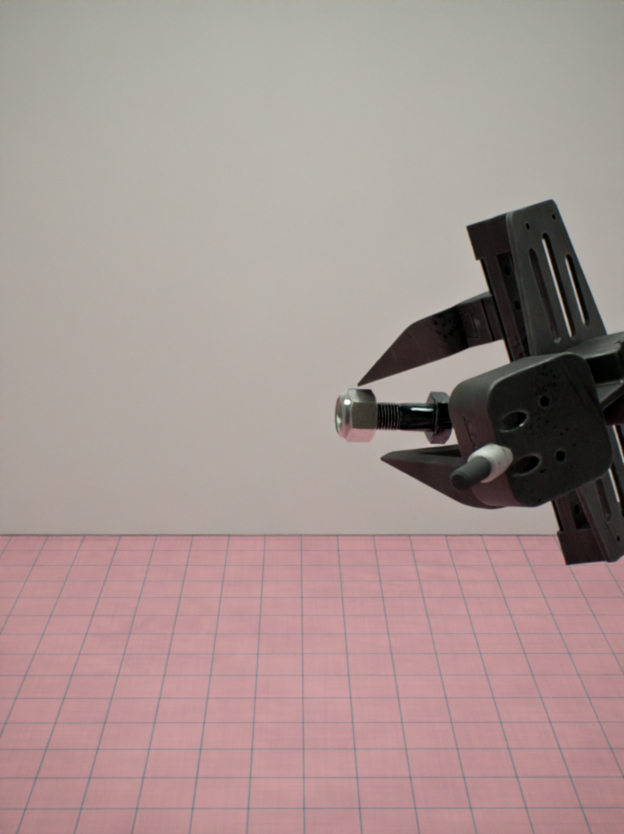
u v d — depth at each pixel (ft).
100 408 3.730
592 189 3.560
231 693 2.926
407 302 3.647
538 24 3.433
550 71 3.468
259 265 3.613
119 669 3.034
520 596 3.435
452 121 3.504
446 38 3.441
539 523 3.844
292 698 2.905
